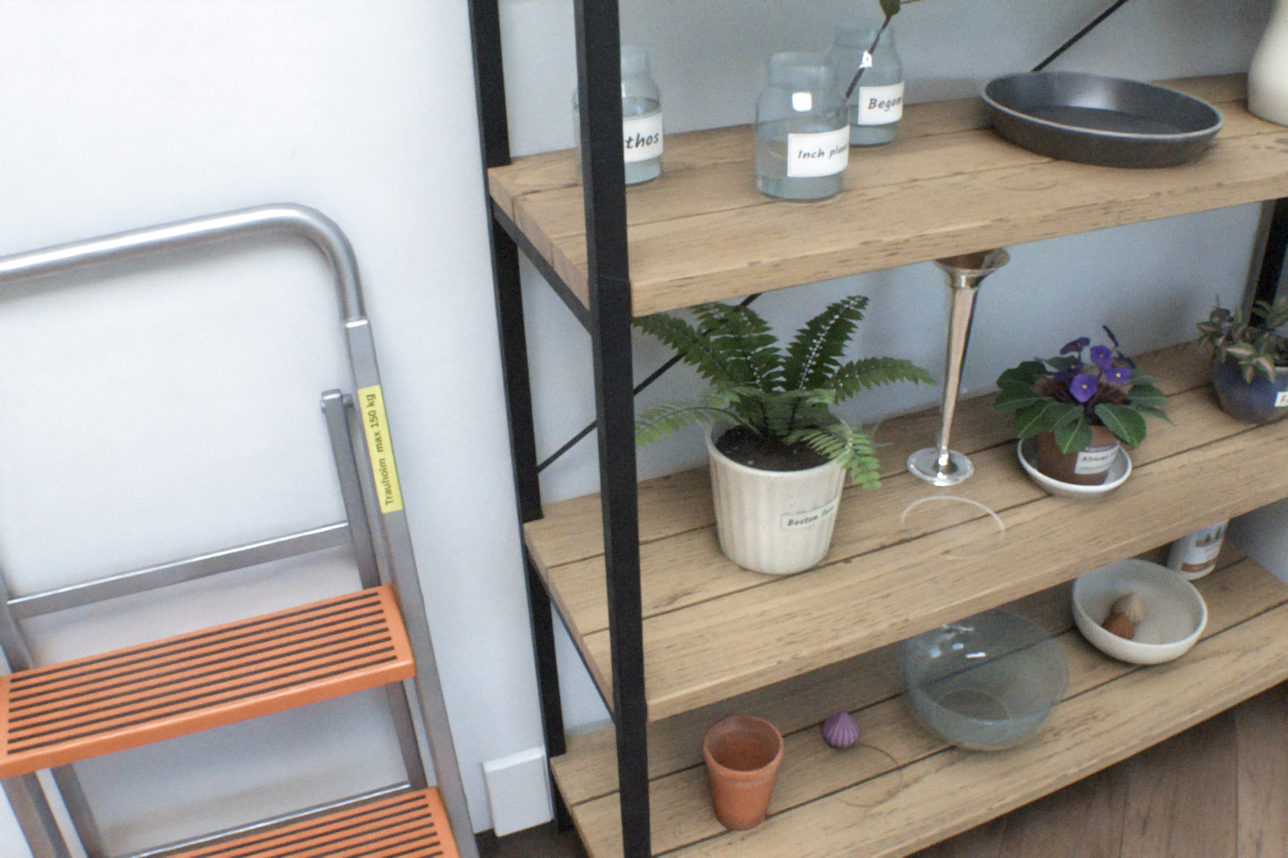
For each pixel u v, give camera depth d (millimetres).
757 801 1061
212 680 870
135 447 885
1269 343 1064
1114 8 1016
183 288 840
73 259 772
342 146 837
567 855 1231
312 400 928
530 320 972
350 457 936
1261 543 1439
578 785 1149
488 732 1187
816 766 1159
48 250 767
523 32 848
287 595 1009
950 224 720
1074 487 1000
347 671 885
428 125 856
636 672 798
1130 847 1192
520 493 1007
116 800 1044
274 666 885
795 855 1059
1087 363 1273
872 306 1108
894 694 1248
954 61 1008
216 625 995
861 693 1251
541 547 989
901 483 1057
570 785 1149
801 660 861
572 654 1178
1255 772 1270
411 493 1009
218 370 883
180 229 796
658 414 821
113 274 813
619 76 582
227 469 927
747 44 923
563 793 1152
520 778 1219
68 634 939
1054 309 1210
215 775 1076
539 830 1264
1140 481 1043
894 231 710
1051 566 937
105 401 857
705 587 934
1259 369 1066
